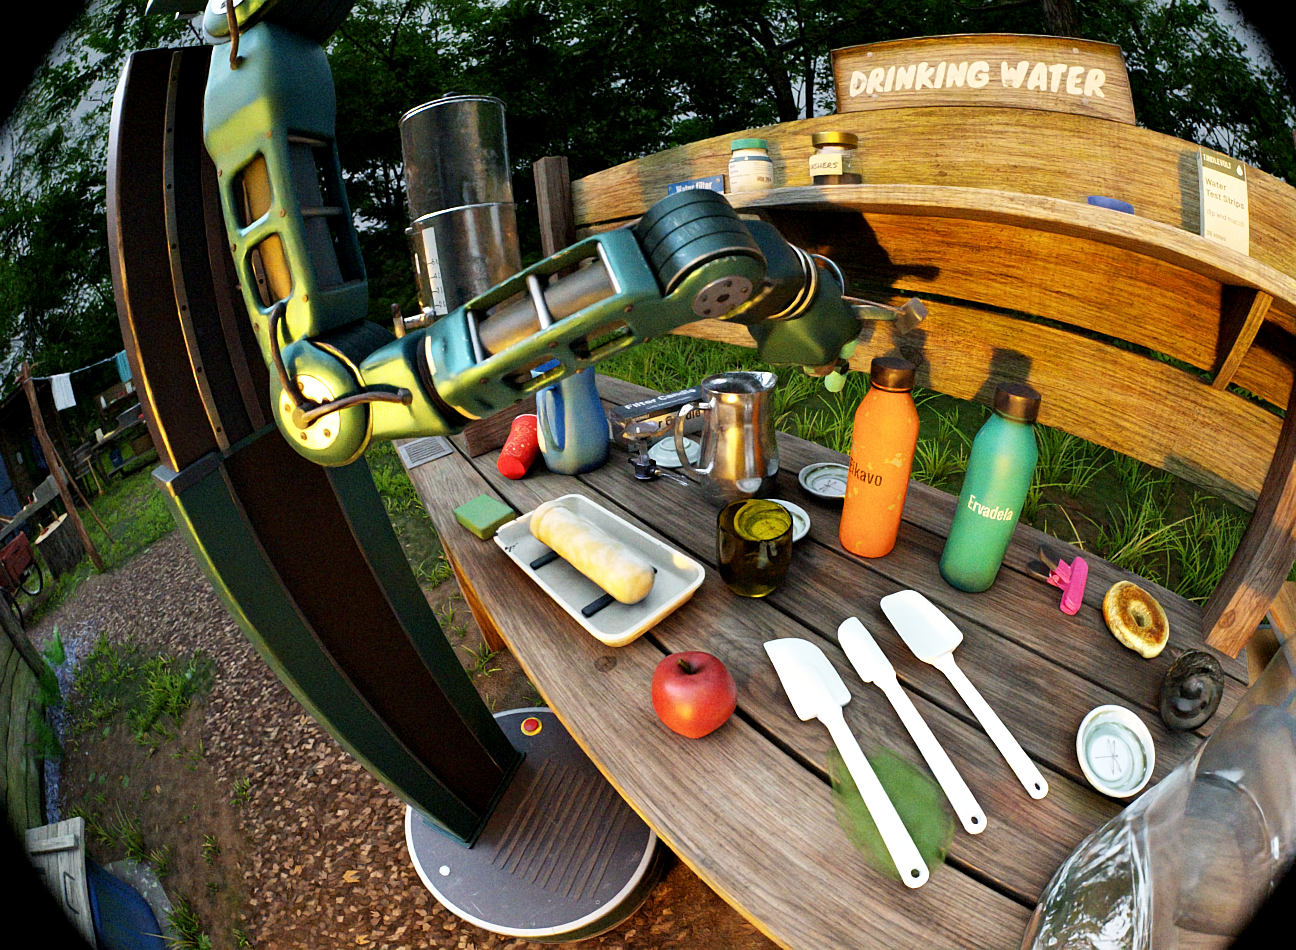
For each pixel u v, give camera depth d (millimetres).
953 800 226
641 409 795
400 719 512
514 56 7093
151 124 121
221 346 278
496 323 251
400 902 610
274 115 147
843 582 466
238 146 148
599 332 261
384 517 503
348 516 447
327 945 432
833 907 185
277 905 473
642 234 242
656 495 662
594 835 651
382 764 467
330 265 230
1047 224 283
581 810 699
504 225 747
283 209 178
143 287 183
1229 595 210
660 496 659
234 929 324
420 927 562
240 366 301
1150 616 282
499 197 717
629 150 9210
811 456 731
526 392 280
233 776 782
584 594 483
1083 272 331
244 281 194
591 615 454
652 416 788
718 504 615
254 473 327
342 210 237
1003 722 276
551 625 448
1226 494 234
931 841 208
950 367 523
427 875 542
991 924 133
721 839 245
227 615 1446
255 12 92
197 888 372
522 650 418
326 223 224
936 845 204
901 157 447
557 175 991
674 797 279
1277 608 352
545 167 963
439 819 557
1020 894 144
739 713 351
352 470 451
